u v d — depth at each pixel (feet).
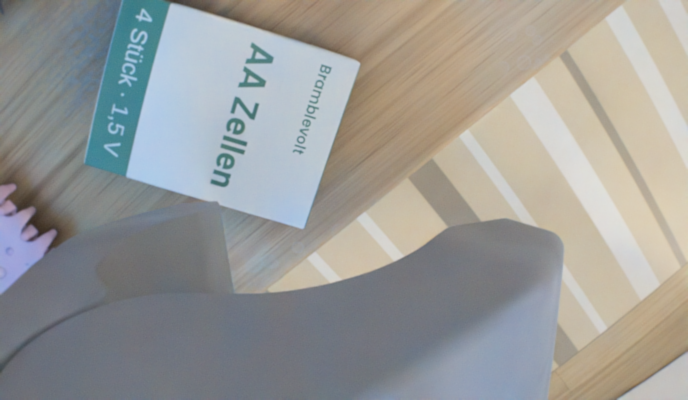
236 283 0.872
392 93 0.805
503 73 0.812
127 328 0.263
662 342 4.331
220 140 0.744
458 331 0.249
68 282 0.313
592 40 3.447
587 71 3.510
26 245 0.735
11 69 0.729
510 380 0.291
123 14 0.677
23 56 0.726
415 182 3.624
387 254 3.762
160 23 0.686
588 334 4.177
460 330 0.250
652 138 3.712
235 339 0.252
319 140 0.758
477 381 0.261
